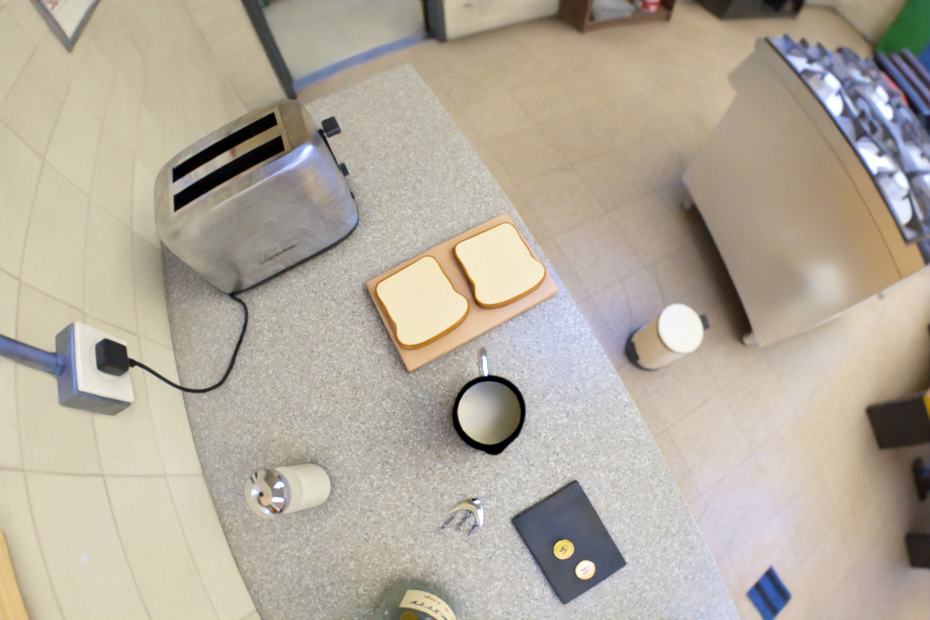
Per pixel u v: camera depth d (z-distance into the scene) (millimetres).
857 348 1408
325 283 576
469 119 1859
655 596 418
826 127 752
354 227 590
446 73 1991
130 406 401
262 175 415
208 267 479
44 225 319
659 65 2018
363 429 506
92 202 437
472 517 466
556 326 543
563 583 427
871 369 1369
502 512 467
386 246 592
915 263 577
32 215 298
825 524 1166
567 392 514
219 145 447
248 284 554
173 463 437
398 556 451
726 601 404
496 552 451
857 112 803
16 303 252
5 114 238
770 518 1209
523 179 1725
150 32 772
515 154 1774
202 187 433
